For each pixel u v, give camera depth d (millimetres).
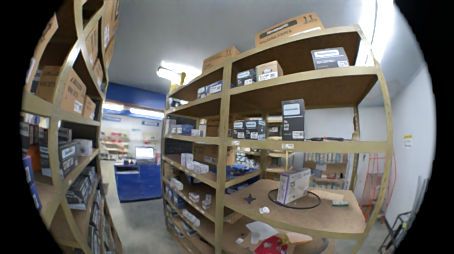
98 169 884
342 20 446
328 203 529
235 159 2913
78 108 365
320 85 551
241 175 986
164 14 651
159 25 765
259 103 1046
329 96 667
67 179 183
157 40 967
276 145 551
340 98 652
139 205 2036
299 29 563
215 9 669
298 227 397
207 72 1004
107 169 3391
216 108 1332
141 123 6551
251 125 673
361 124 1879
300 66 783
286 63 785
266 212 550
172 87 1601
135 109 4507
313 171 2556
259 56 755
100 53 506
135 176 2197
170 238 1344
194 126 2095
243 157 2614
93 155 692
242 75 759
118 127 5422
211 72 1030
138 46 987
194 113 1684
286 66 825
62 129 330
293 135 523
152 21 694
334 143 373
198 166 976
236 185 1206
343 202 455
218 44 1122
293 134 524
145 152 2644
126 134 5532
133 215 1608
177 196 1233
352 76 366
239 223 1059
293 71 875
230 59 823
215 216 762
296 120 520
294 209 559
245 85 711
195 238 1020
